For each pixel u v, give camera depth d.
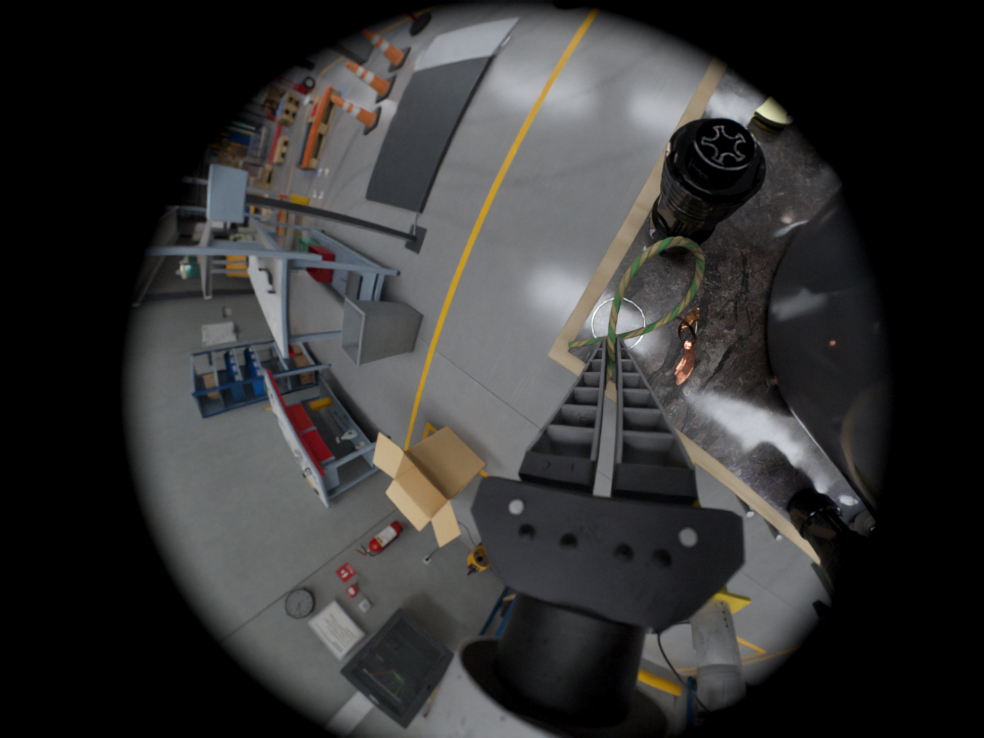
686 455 0.076
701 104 0.087
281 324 0.984
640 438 0.093
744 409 0.149
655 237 0.135
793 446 0.128
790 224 0.091
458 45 0.739
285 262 0.819
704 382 0.163
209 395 1.610
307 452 1.600
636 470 0.080
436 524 1.441
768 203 0.095
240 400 1.960
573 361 0.218
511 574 0.059
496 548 0.067
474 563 1.799
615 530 0.060
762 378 0.136
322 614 1.086
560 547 0.061
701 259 0.118
